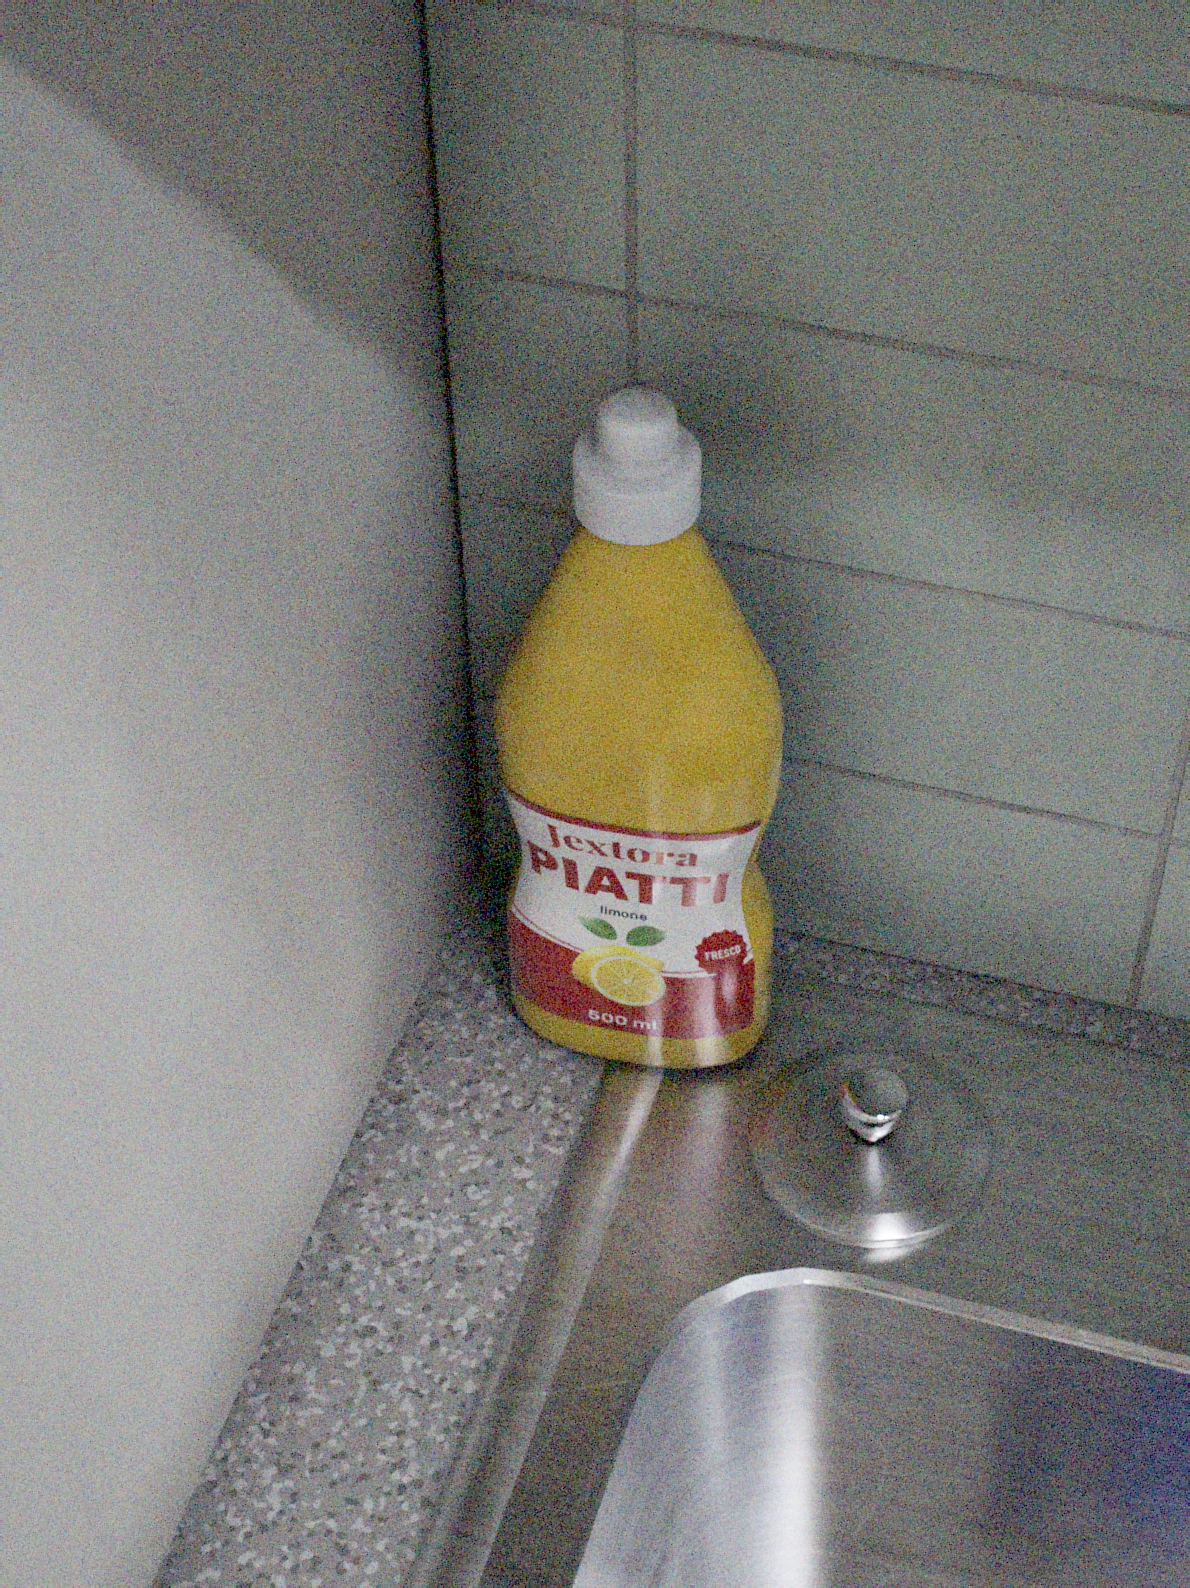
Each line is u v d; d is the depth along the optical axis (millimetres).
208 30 514
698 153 627
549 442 705
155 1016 597
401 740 734
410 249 655
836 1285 736
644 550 647
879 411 665
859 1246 739
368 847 725
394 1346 724
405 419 679
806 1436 784
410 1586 674
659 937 737
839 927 809
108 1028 572
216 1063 643
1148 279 615
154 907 583
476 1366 719
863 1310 740
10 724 494
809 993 797
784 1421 778
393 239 641
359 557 667
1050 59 583
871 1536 813
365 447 653
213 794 603
